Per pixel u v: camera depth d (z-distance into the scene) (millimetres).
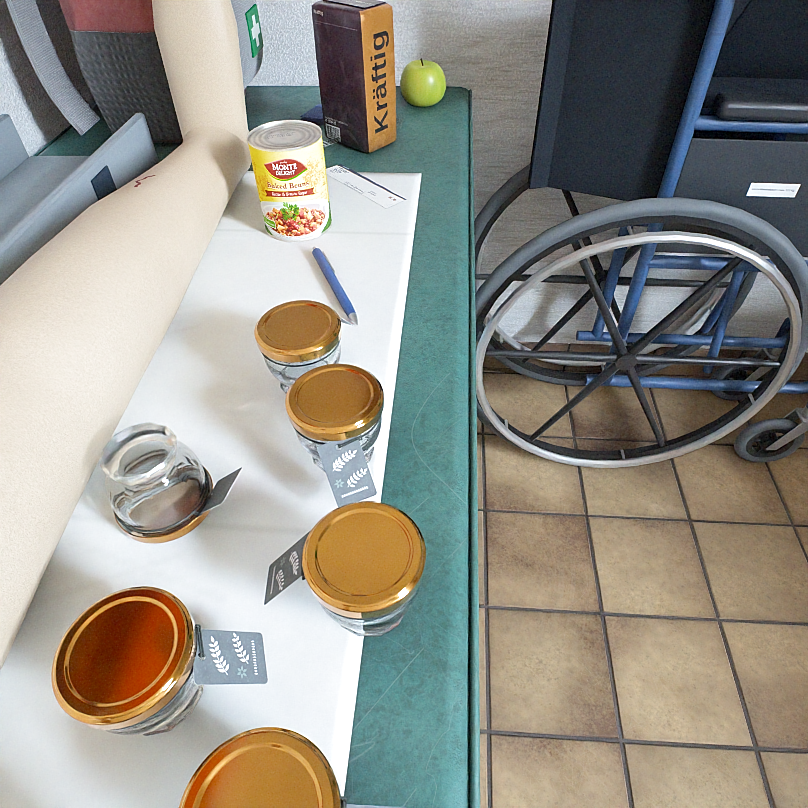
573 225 840
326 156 790
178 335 527
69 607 349
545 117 848
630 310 1000
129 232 462
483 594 1047
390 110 776
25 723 304
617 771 850
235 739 245
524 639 989
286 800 230
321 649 330
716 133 917
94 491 409
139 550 376
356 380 397
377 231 648
